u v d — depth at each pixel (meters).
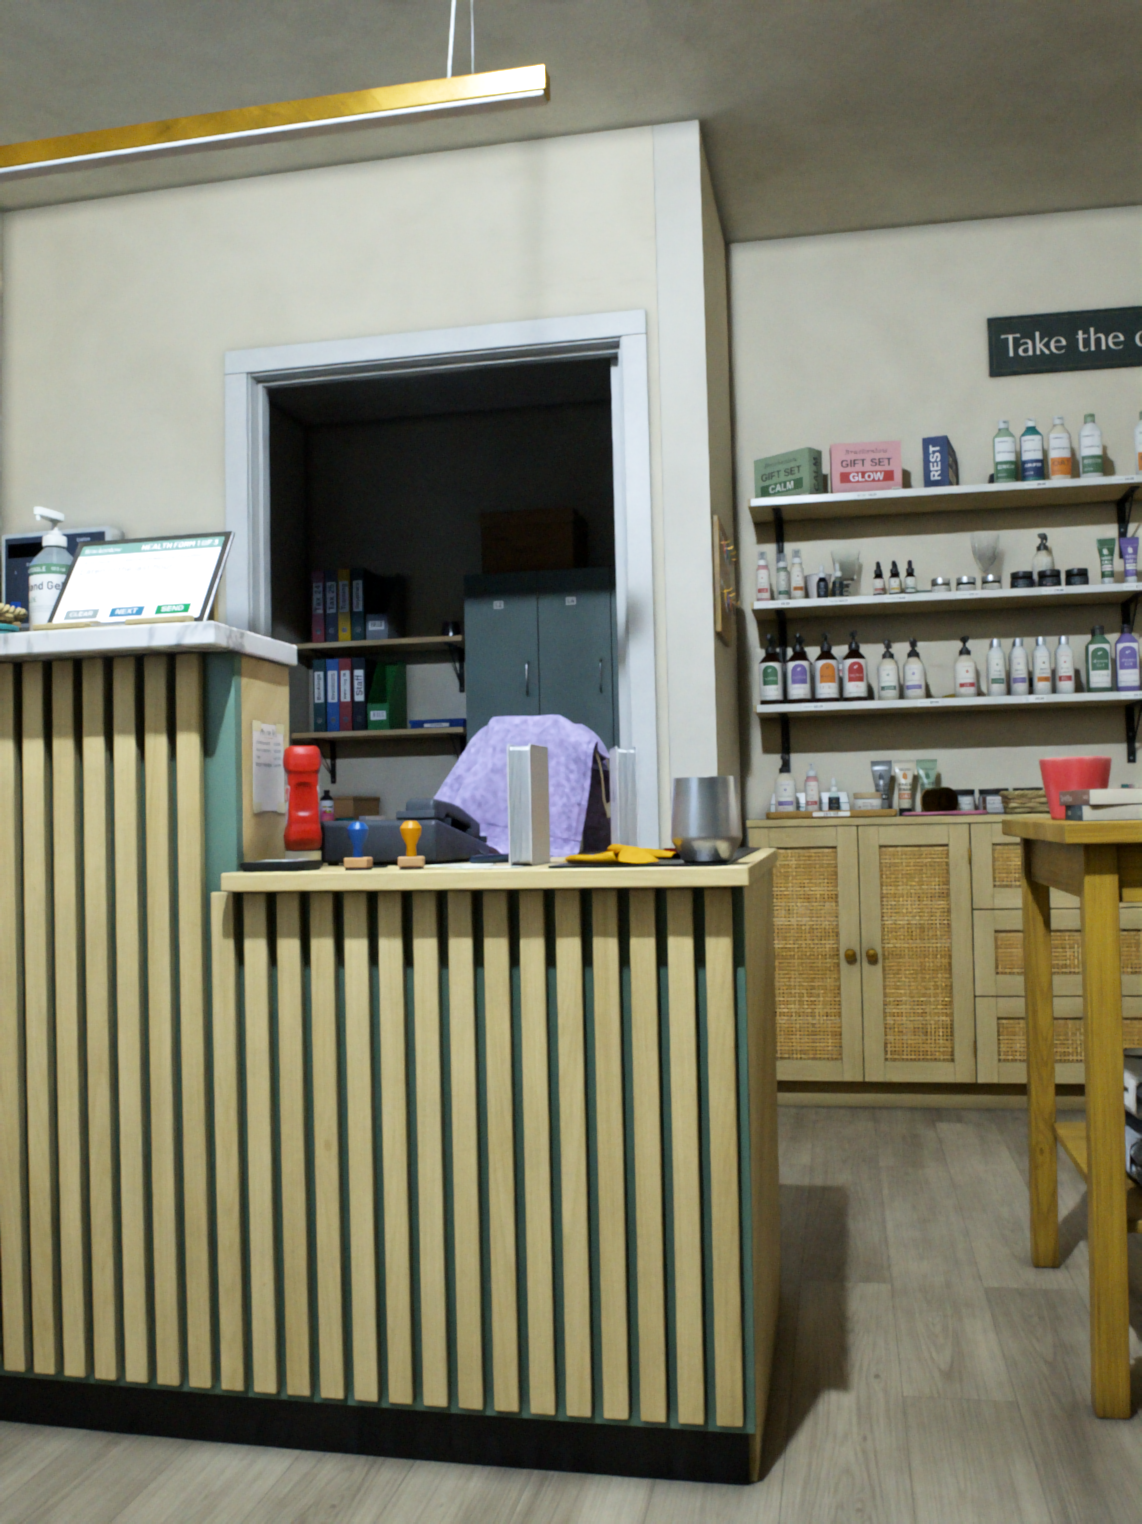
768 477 3.920
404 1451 1.671
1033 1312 2.108
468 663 5.276
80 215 3.688
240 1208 1.698
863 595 3.981
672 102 3.255
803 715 3.949
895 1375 1.888
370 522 5.839
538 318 3.410
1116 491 3.705
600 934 1.610
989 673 3.704
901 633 3.955
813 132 3.414
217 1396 1.725
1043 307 3.898
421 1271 1.643
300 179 3.556
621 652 3.467
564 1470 1.629
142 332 3.637
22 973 1.785
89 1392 1.762
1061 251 3.892
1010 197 3.797
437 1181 1.642
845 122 3.365
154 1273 1.716
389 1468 1.648
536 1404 1.609
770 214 3.892
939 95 3.237
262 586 3.594
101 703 1.753
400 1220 1.650
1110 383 3.854
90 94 3.139
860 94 3.230
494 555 5.335
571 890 1.619
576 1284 1.603
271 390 5.397
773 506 3.822
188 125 2.117
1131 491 3.691
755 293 4.072
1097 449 3.653
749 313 4.074
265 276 3.568
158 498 3.612
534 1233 1.615
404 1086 1.655
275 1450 1.700
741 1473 1.586
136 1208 1.722
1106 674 3.638
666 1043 1.608
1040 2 2.851
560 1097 1.614
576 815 2.078
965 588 3.718
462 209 3.460
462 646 5.649
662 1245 1.585
